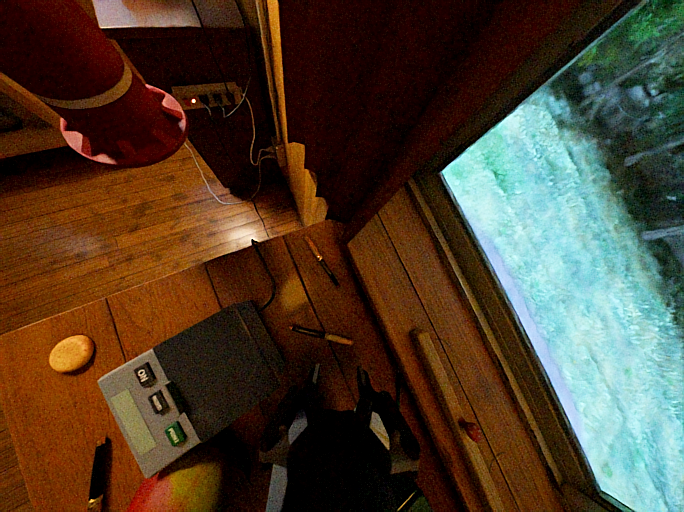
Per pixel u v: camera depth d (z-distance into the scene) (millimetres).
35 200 789
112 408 166
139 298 256
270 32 407
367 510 76
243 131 718
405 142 112
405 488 247
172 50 427
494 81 59
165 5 393
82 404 216
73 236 803
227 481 194
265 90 664
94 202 853
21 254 738
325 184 247
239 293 292
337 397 297
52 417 206
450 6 64
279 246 326
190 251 922
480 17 65
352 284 347
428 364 247
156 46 409
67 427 208
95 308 240
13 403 199
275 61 452
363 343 328
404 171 109
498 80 58
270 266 314
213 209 994
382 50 79
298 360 294
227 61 495
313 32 131
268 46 437
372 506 78
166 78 471
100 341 234
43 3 150
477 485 237
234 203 1026
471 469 237
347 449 120
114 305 246
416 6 66
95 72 201
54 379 214
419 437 318
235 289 292
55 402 210
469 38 71
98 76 204
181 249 913
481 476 228
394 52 81
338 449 120
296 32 160
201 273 284
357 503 77
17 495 590
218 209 1001
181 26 393
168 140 299
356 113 143
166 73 461
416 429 320
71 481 198
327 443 121
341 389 302
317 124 204
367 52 106
